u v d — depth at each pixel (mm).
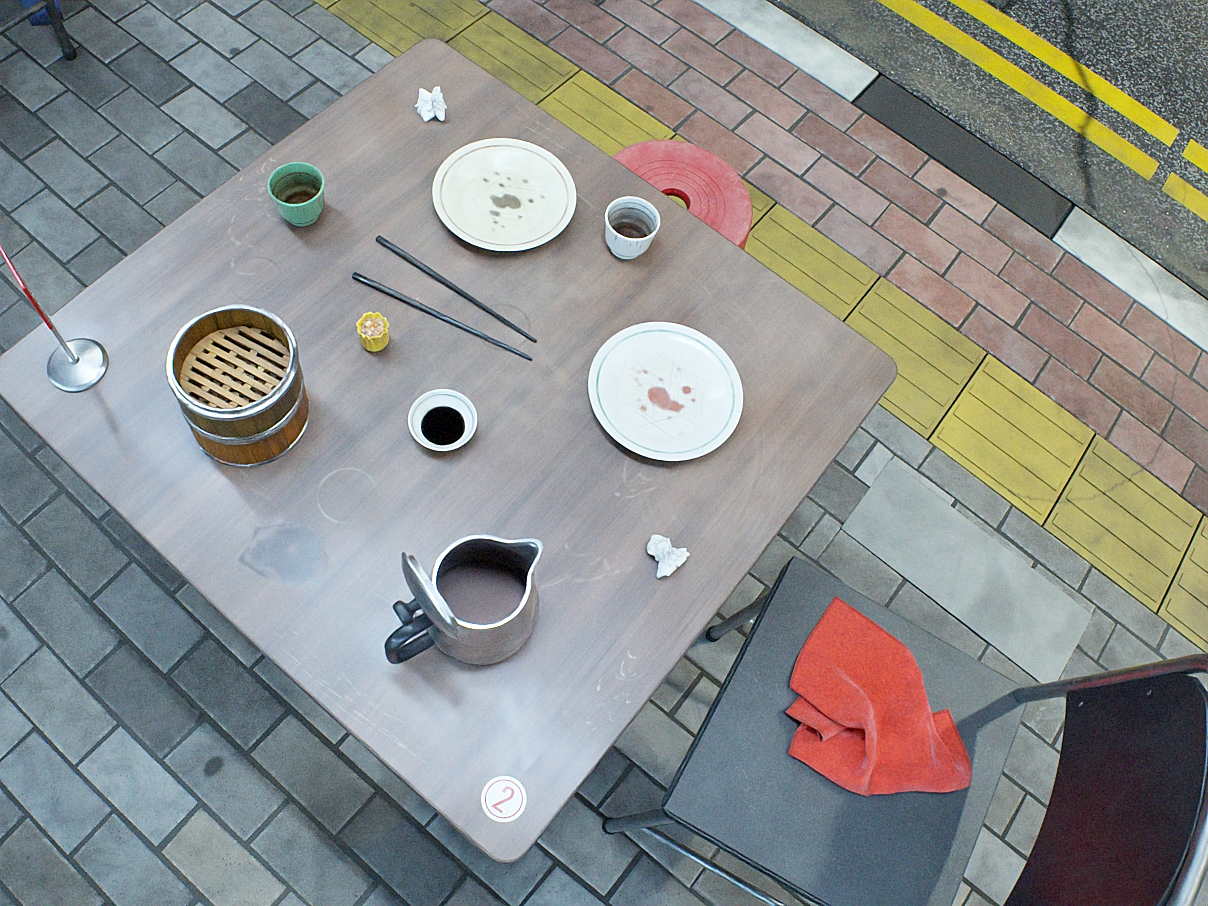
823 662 1290
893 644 1317
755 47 2470
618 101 2323
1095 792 1076
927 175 2353
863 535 1907
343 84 2245
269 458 1020
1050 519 1980
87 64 2184
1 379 1026
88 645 1630
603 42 2412
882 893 1175
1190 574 1967
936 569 1895
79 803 1518
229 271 1121
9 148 2059
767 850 1183
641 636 996
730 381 1120
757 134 2337
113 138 2103
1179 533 2006
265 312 966
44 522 1713
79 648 1626
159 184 2062
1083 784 1103
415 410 1054
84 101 2139
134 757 1564
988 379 2113
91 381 1033
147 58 2214
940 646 1327
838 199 2278
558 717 950
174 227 1138
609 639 990
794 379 1153
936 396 2071
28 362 1039
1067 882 1019
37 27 2219
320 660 944
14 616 1633
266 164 1194
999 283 2232
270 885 1507
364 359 1093
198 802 1549
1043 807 1717
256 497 1007
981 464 2012
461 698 946
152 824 1523
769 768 1227
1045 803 1722
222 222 1149
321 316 1110
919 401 2064
